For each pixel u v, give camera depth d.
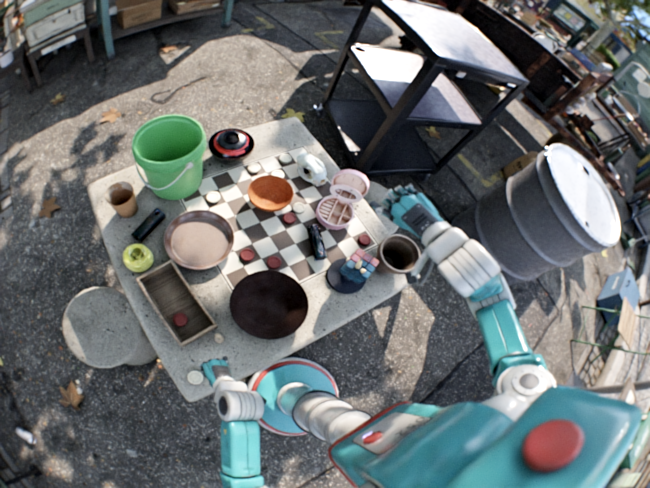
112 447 1.028
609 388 1.416
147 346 1.122
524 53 1.470
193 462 1.116
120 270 0.709
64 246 1.326
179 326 0.688
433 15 1.165
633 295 1.983
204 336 0.708
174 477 1.054
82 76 1.752
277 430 1.177
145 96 1.806
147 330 0.677
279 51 2.310
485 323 0.466
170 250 0.751
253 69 2.137
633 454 0.729
